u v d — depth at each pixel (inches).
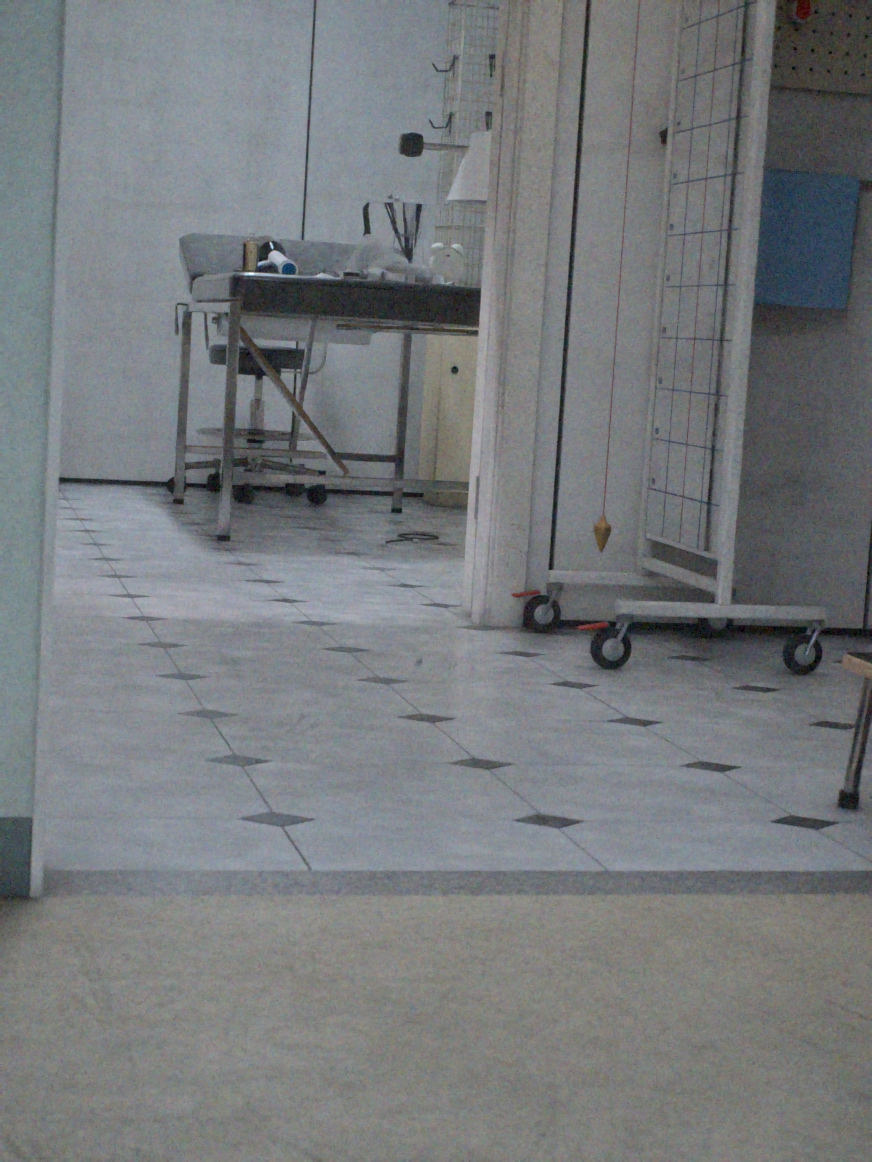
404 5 290.27
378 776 108.51
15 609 80.67
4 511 80.11
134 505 258.70
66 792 100.47
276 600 176.35
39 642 80.79
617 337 167.92
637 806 105.12
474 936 80.37
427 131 293.20
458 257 229.66
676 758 118.20
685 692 141.43
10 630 80.72
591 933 81.76
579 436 168.24
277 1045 66.77
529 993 73.72
